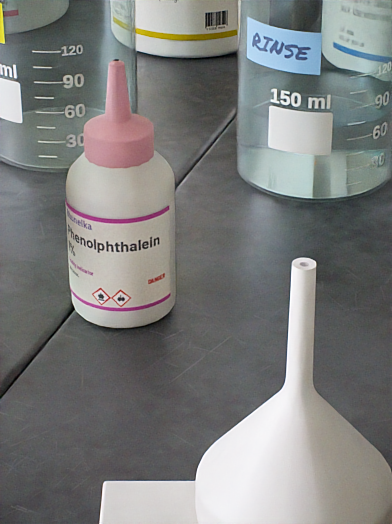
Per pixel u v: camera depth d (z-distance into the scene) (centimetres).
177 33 61.8
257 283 45.7
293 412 33.4
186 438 38.4
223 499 33.8
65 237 48.4
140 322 43.0
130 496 35.8
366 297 44.9
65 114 51.3
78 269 42.6
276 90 48.7
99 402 39.9
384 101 49.4
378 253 47.4
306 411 33.4
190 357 41.9
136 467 37.3
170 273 43.2
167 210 41.8
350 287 45.4
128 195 40.9
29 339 42.8
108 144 40.6
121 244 41.5
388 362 41.7
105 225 41.2
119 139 40.6
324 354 42.0
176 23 61.6
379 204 50.5
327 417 33.7
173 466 37.4
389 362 41.7
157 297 42.9
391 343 42.6
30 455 37.8
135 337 42.9
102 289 42.4
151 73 61.2
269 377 41.0
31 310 44.2
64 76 50.6
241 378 41.0
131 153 40.8
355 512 33.3
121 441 38.3
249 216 49.7
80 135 51.9
